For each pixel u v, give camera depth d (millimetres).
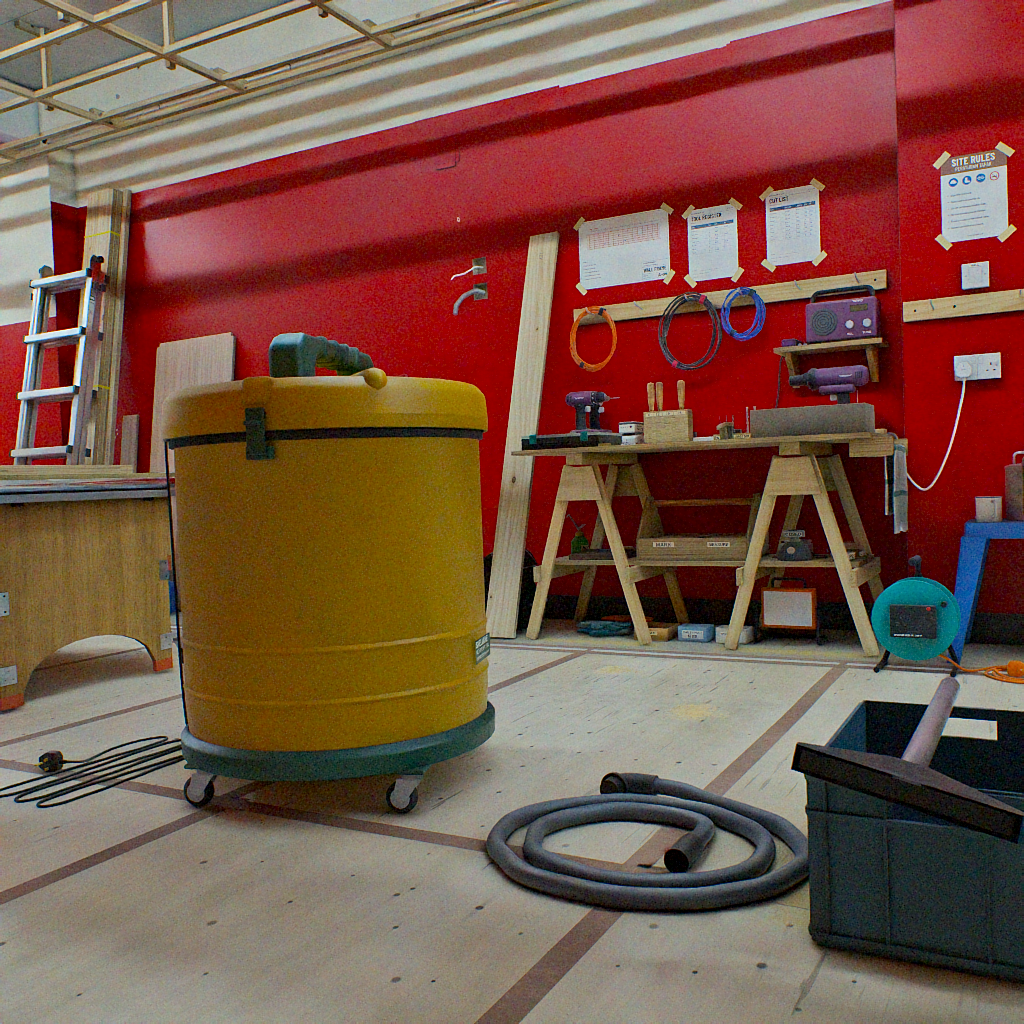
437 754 1938
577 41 4341
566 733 2485
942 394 3528
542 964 1307
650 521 3929
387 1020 1186
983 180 3433
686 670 3221
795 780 2040
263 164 5241
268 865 1688
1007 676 2907
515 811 1822
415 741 1919
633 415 4293
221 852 1757
